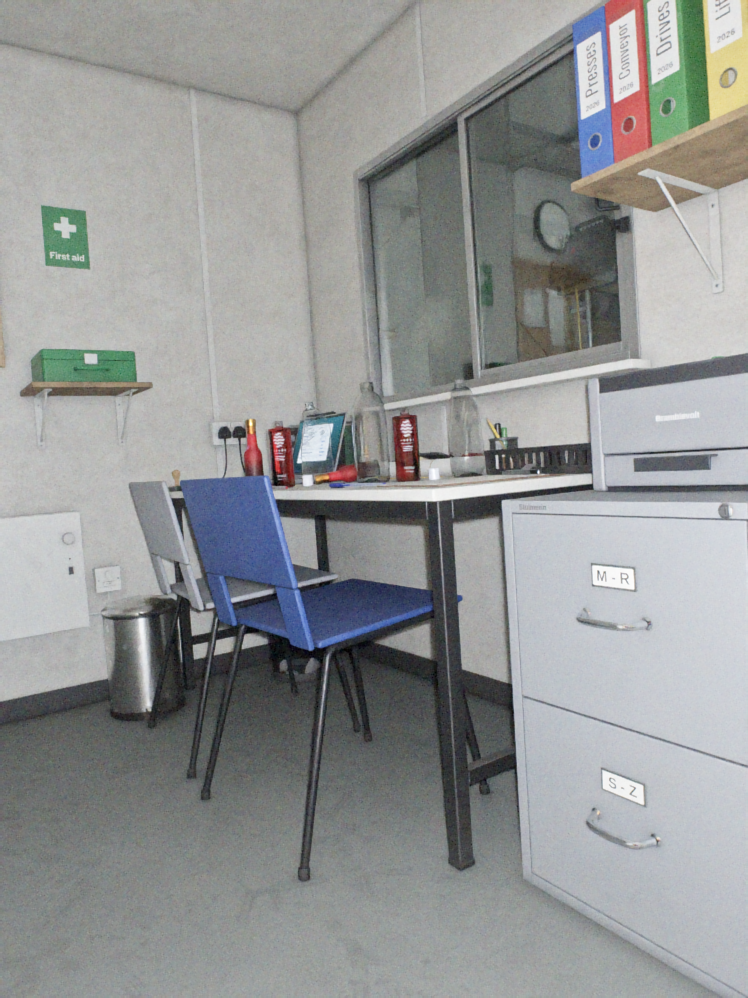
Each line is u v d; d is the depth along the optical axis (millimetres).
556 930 1161
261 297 2901
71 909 1304
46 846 1540
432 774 1777
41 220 2431
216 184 2790
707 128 1239
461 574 2353
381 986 1062
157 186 2658
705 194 1558
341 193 2756
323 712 1410
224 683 2664
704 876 998
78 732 2239
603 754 1132
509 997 1022
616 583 1082
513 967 1083
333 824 1561
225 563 1591
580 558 1138
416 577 2560
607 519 1089
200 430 2756
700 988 1010
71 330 2488
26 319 2406
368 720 2012
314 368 3039
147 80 2634
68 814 1685
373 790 1711
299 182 2999
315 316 2997
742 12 1179
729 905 969
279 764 1899
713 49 1226
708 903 996
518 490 1365
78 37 2359
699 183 1489
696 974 1020
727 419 1111
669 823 1040
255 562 1468
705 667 973
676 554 996
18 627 2304
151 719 2240
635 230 1711
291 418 2980
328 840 1495
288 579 1375
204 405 2765
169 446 2688
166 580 2171
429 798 1651
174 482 2699
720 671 955
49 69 2441
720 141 1283
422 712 2220
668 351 1666
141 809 1689
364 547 2830
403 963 1109
